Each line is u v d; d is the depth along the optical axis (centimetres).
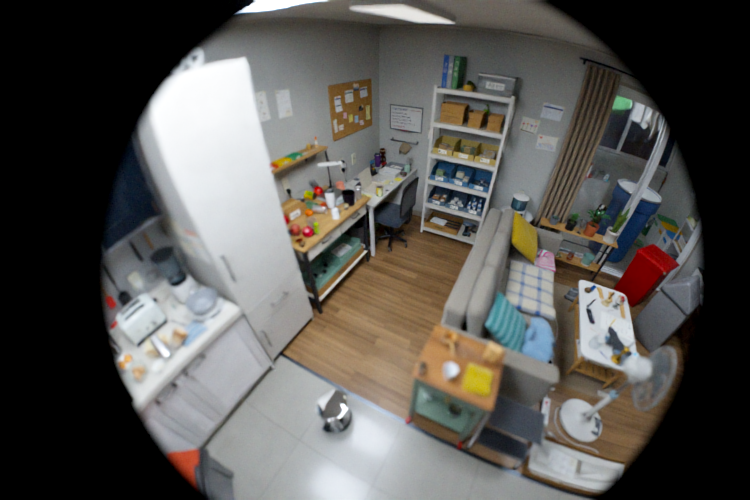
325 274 268.6
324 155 268.8
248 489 147.8
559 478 154.6
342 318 256.5
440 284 295.9
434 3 121.8
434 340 156.2
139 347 130.9
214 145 116.5
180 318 148.9
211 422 161.8
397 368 220.5
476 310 169.4
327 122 255.4
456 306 177.6
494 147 292.5
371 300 274.8
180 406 135.2
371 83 293.4
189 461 116.6
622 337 199.9
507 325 181.2
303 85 211.9
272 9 119.5
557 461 163.1
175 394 130.9
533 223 325.0
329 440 176.8
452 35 245.2
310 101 225.9
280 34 171.9
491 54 241.9
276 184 225.5
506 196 326.7
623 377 214.5
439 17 144.9
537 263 261.3
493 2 100.5
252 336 178.3
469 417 176.3
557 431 183.3
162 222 144.8
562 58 216.4
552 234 277.1
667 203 363.9
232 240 144.5
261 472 157.1
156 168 107.4
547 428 185.3
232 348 164.1
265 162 147.5
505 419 150.3
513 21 151.9
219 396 163.6
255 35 155.1
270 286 184.6
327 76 232.0
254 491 147.5
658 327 220.3
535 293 228.4
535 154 282.4
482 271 197.8
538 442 140.1
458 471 164.8
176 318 148.7
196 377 142.8
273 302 192.5
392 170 344.0
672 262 244.0
